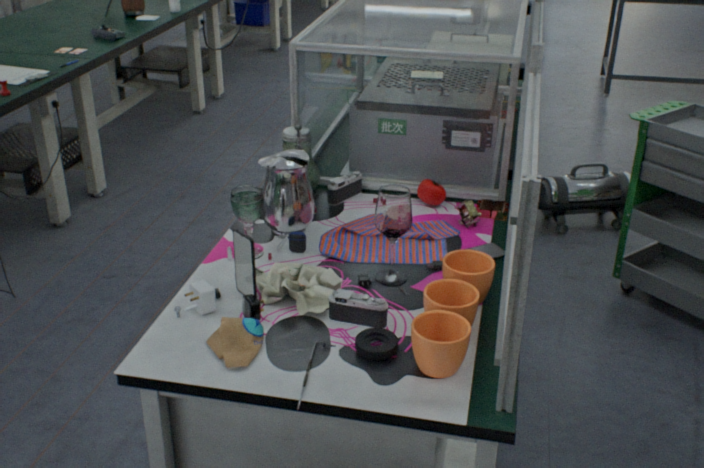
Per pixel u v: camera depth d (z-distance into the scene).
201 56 5.707
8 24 4.361
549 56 6.994
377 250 2.094
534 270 3.625
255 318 1.781
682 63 6.787
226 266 2.016
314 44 2.269
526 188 1.312
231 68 6.588
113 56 3.940
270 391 1.573
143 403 1.687
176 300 1.871
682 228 3.118
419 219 2.264
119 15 4.610
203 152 4.901
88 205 4.209
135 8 4.525
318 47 2.275
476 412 1.522
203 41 7.387
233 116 5.510
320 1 9.101
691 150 2.990
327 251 2.058
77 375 2.919
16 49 3.897
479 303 1.855
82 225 4.000
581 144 5.067
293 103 2.369
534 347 3.090
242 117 5.493
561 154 4.912
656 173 3.134
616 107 5.734
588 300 3.400
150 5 4.871
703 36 7.642
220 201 4.266
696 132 3.146
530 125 1.791
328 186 2.322
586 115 5.575
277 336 1.741
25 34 4.169
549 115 5.573
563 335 3.165
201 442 1.772
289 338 1.735
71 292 3.431
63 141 4.130
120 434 2.640
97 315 3.272
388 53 2.236
